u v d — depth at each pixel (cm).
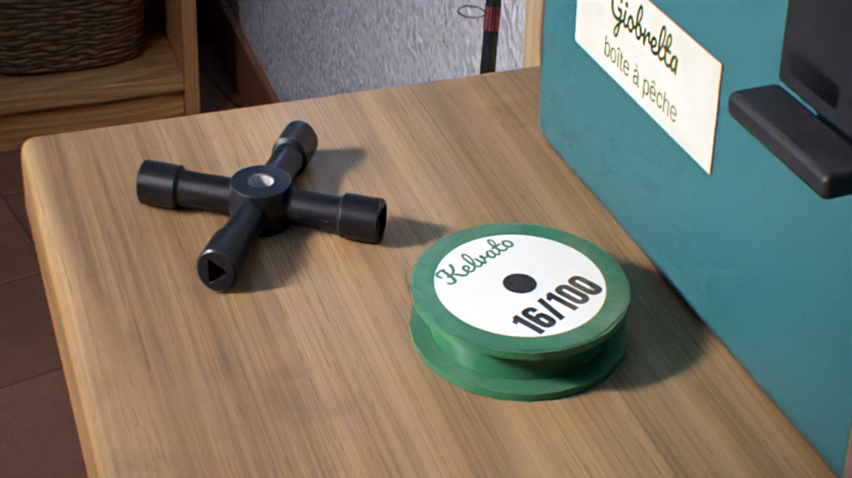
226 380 46.5
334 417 45.2
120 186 55.4
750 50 44.1
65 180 55.6
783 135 38.6
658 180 50.2
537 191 55.7
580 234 53.5
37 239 55.4
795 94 42.4
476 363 46.5
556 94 56.5
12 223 222.1
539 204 55.0
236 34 250.8
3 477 178.8
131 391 46.0
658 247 50.8
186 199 53.5
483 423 45.1
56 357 197.0
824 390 43.0
